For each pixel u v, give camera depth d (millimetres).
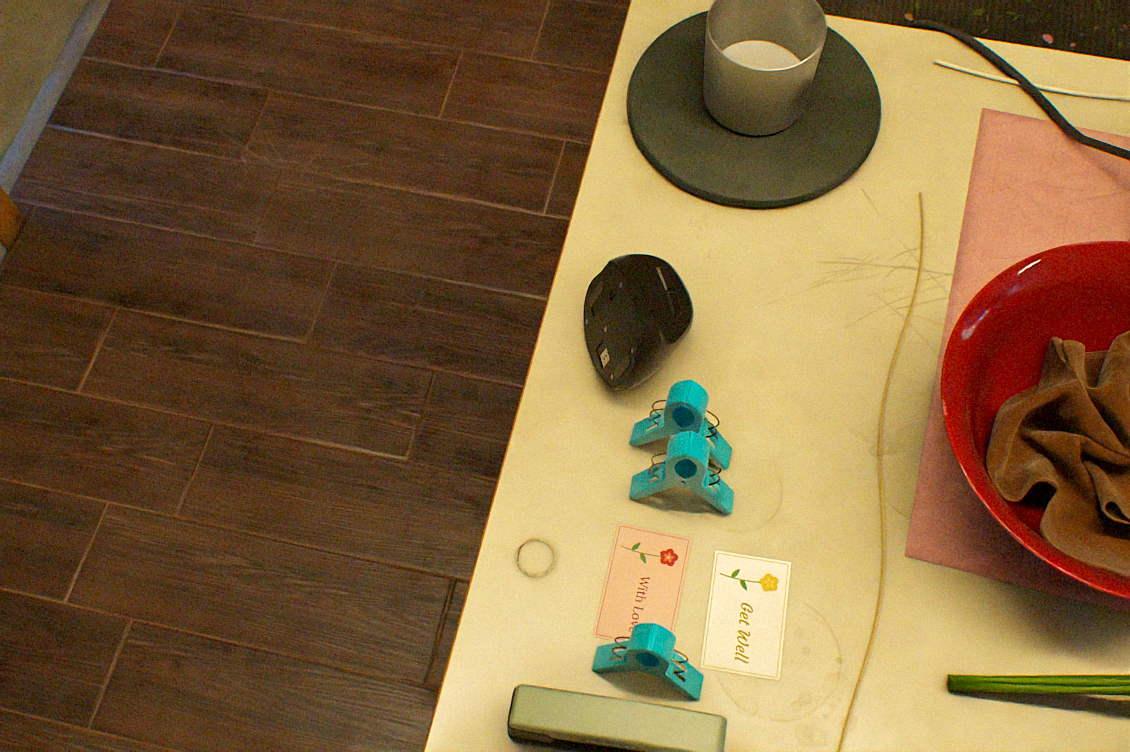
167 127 2238
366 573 1845
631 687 882
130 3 2377
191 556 1864
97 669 1789
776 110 1050
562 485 953
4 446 1956
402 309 2051
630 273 952
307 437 1949
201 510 1898
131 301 2072
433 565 1848
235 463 1932
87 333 2046
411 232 2121
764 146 1080
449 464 1922
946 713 868
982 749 856
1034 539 815
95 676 1785
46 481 1926
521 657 893
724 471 955
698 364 998
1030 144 1089
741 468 956
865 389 984
